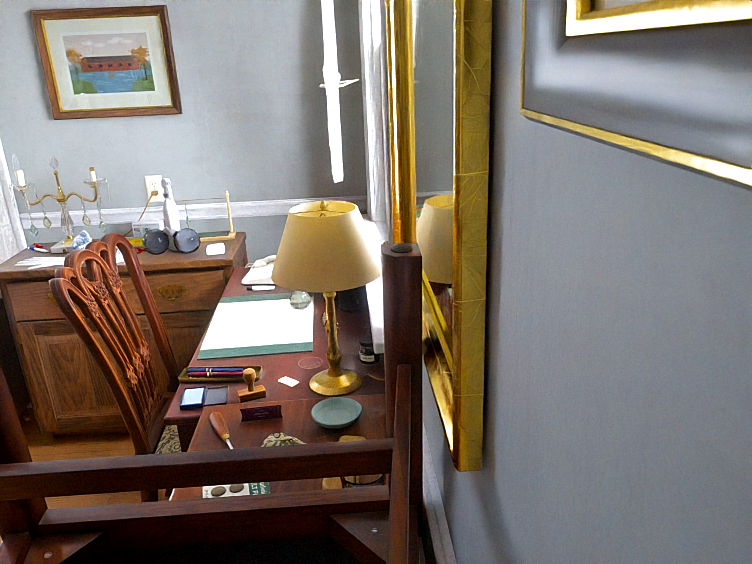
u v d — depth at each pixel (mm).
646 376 230
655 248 217
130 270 2006
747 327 169
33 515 790
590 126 193
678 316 205
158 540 821
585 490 299
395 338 708
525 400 396
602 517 280
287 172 2609
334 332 1428
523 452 408
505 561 480
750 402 170
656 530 229
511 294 415
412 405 745
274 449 591
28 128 2484
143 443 1732
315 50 2449
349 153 2597
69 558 773
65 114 2450
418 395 740
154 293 2364
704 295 189
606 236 258
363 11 1987
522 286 387
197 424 1274
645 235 224
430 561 1039
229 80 2468
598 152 261
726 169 125
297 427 1245
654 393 224
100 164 2550
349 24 2423
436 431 856
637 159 227
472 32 410
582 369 294
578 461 306
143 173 2574
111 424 2551
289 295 2029
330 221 1268
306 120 2540
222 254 2364
